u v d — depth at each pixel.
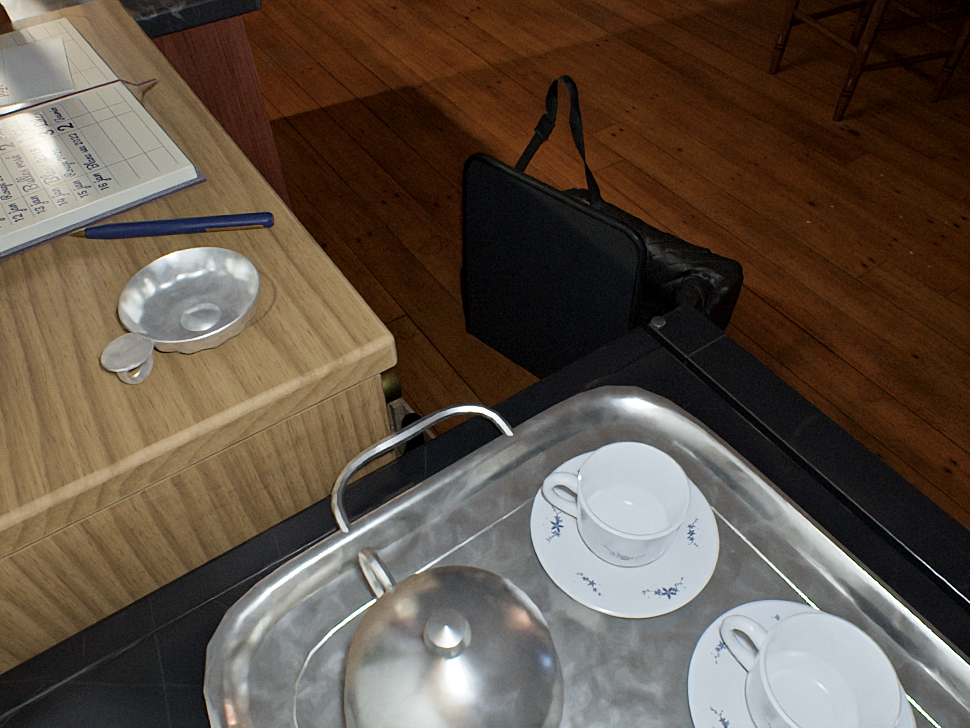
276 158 1.024
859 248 1.939
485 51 2.677
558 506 0.444
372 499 0.485
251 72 0.928
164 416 0.407
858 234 1.976
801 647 0.389
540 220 1.338
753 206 2.061
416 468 0.501
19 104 0.600
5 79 0.625
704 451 0.493
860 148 2.243
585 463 0.426
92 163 0.544
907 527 0.470
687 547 0.445
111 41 0.702
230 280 0.469
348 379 0.445
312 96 2.481
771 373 0.555
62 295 0.472
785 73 2.548
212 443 0.413
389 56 2.660
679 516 0.414
